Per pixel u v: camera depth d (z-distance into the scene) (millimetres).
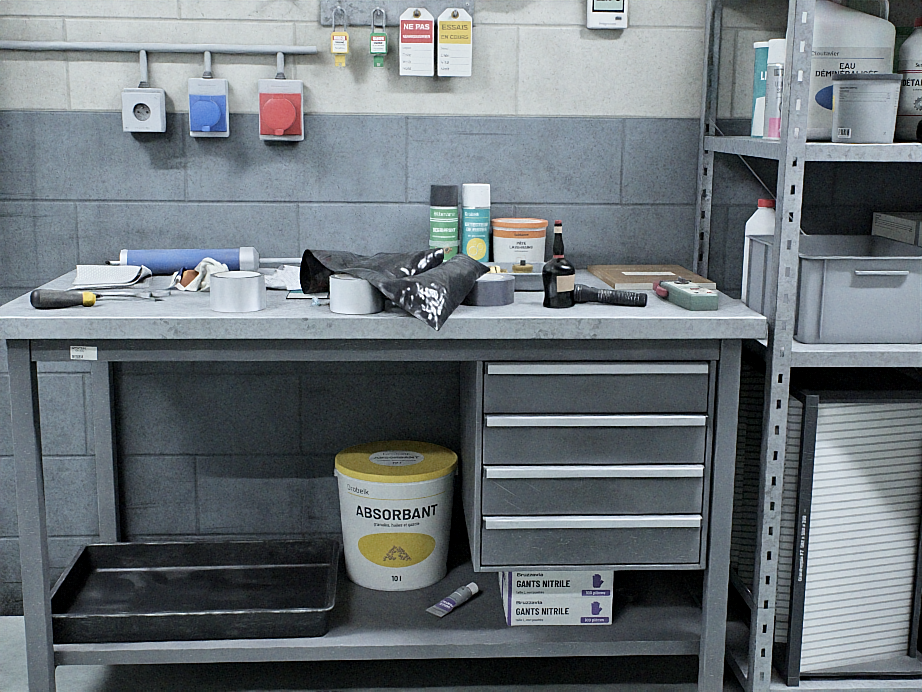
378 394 2796
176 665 2608
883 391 2314
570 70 2674
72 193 2664
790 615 2314
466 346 2165
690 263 2778
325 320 2095
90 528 2820
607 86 2686
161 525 2829
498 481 2220
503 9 2639
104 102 2629
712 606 2290
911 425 2323
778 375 2195
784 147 2121
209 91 2605
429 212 2719
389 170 2695
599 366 2171
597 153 2714
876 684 2350
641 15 2660
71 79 2616
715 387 2227
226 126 2622
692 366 2181
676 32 2671
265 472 2818
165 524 2829
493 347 2169
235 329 2089
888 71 2239
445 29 2613
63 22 2591
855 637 2381
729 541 2265
